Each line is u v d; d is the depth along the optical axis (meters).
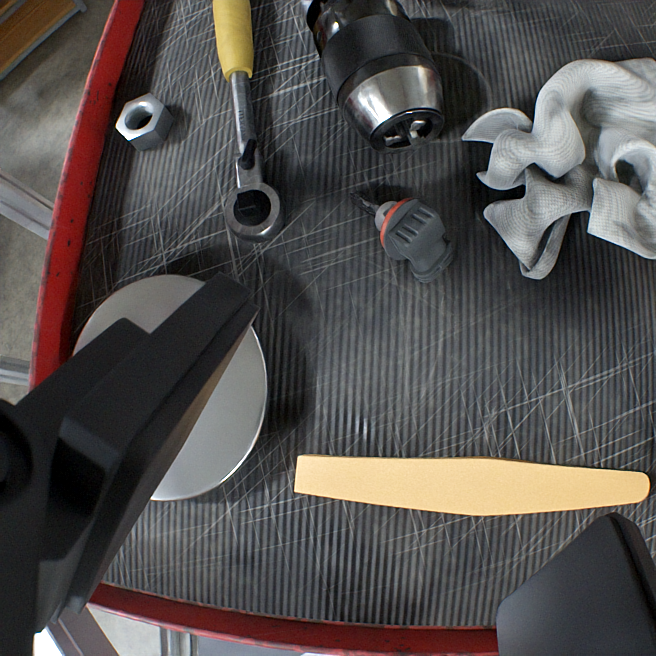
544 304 0.258
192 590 0.256
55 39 1.492
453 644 0.214
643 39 0.278
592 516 0.234
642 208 0.236
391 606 0.240
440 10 0.301
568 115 0.226
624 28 0.281
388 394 0.262
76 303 0.300
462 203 0.275
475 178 0.276
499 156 0.234
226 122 0.305
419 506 0.237
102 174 0.313
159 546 0.263
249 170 0.282
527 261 0.250
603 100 0.264
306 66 0.306
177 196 0.300
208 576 0.256
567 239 0.262
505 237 0.248
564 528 0.235
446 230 0.273
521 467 0.233
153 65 0.325
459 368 0.259
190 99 0.313
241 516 0.260
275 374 0.272
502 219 0.246
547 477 0.230
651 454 0.234
